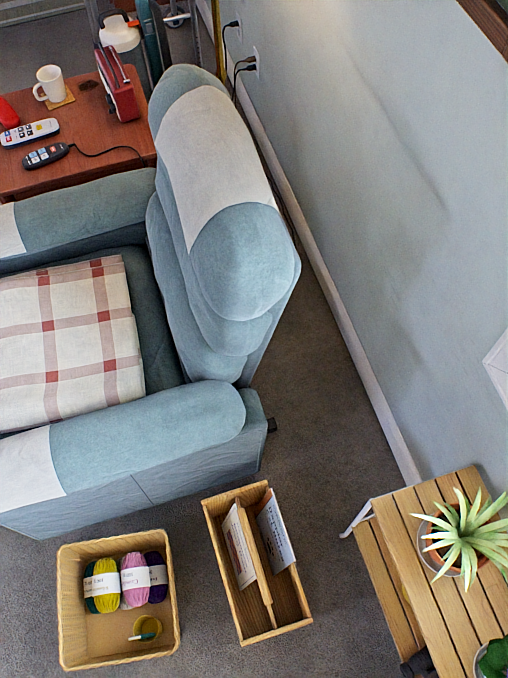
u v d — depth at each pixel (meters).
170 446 1.363
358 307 1.944
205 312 1.306
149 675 1.691
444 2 0.980
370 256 1.697
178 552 1.849
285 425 2.034
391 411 1.914
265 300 1.111
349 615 1.753
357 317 1.986
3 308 1.657
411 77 1.167
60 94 1.909
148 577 1.707
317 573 1.811
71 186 1.870
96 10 2.263
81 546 1.710
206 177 1.145
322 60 1.614
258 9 2.072
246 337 1.268
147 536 1.727
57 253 1.778
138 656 1.543
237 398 1.424
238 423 1.391
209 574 1.817
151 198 1.619
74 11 3.135
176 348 1.643
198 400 1.393
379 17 1.221
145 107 1.919
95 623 1.754
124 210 1.693
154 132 1.345
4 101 1.904
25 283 1.692
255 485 1.673
